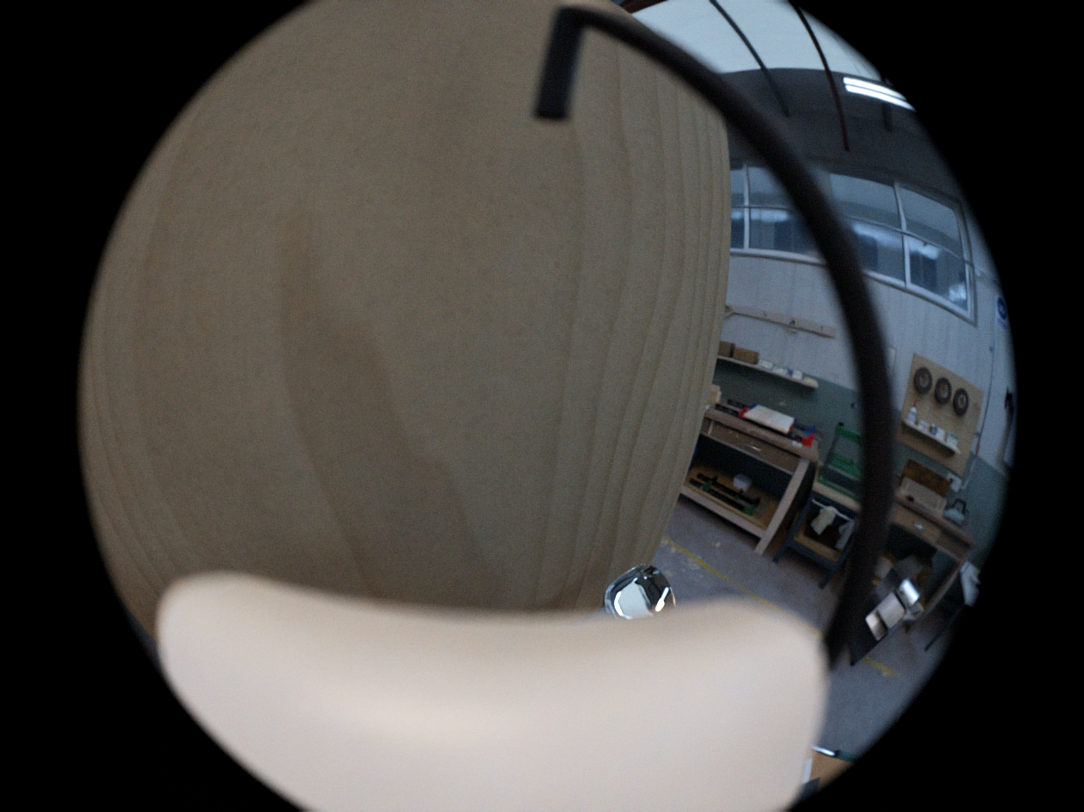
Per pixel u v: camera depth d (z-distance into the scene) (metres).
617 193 0.132
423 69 0.053
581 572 0.243
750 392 1.969
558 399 0.155
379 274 0.085
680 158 0.151
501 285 0.115
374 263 0.082
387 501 0.113
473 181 0.090
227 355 0.057
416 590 0.137
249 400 0.067
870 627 0.447
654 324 0.185
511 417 0.140
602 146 0.115
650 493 0.268
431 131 0.071
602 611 0.185
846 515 1.238
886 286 0.852
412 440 0.113
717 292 0.233
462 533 0.145
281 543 0.083
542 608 0.228
